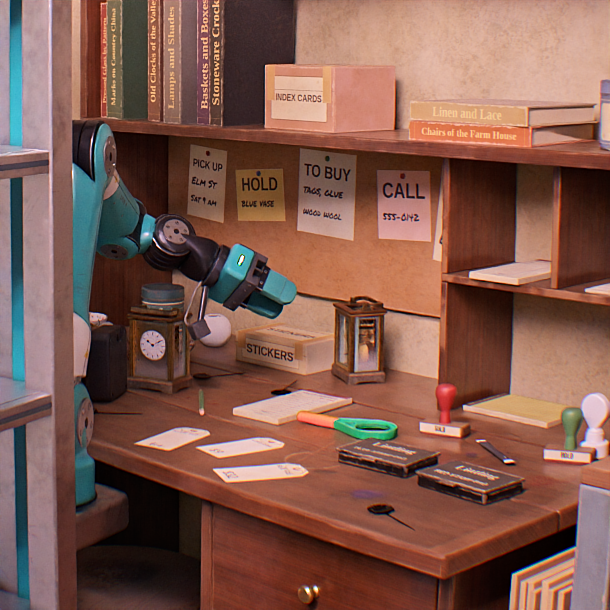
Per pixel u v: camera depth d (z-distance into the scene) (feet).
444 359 6.623
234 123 7.720
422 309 7.353
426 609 4.920
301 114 7.298
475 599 4.921
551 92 6.762
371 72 7.250
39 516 5.048
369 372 7.242
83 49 8.512
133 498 8.704
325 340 7.537
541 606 4.749
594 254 6.303
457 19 7.199
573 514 5.185
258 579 5.602
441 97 7.292
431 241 7.301
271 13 7.869
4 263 5.214
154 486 8.807
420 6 7.385
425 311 7.337
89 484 5.732
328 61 7.903
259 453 6.007
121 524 5.837
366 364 7.378
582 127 6.460
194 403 6.875
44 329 5.003
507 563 5.032
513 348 6.955
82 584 7.010
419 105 6.676
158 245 6.842
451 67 7.237
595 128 6.570
